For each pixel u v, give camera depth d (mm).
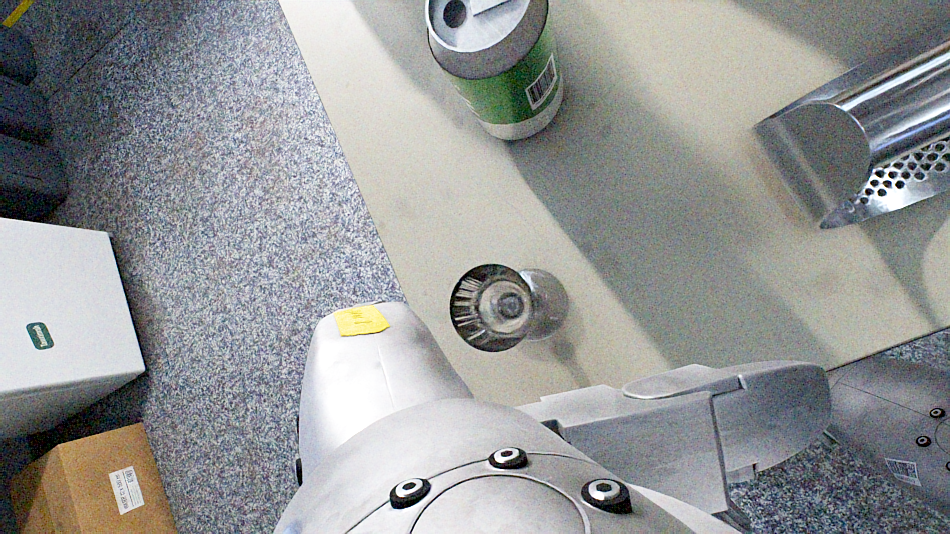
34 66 1785
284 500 1239
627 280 279
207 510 1333
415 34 344
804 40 255
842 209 233
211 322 1378
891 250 235
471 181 320
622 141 286
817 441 832
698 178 269
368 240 1201
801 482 837
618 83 289
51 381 1164
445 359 101
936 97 150
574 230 292
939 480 270
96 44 1670
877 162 162
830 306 242
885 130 155
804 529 830
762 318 253
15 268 1213
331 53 371
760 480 859
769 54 260
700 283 265
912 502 780
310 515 50
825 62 250
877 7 244
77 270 1358
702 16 274
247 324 1327
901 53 236
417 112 339
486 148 318
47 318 1225
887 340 233
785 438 103
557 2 307
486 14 204
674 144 275
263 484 1268
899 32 240
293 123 1317
